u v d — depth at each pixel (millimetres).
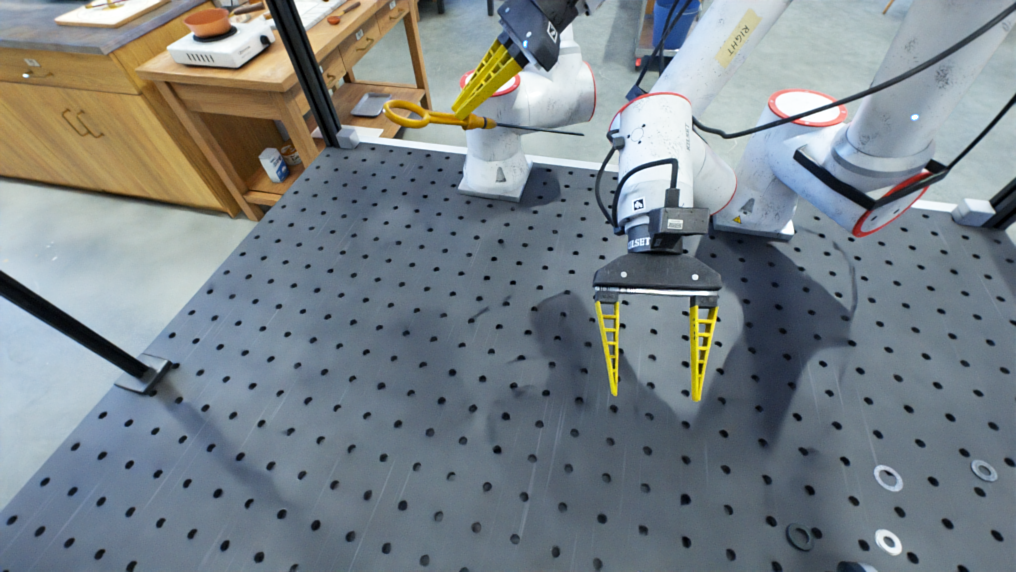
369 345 706
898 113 510
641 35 3078
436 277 793
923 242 792
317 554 521
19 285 508
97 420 645
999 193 783
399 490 563
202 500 566
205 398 660
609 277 441
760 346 672
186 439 632
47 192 2419
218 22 1476
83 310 1859
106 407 658
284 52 1589
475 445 595
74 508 567
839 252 786
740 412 607
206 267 1988
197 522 550
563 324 715
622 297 744
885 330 679
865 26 3288
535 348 688
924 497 530
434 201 931
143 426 636
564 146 2468
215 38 1500
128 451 613
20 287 509
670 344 681
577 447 587
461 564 508
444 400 652
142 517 557
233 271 827
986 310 694
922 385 620
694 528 520
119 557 529
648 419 619
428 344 702
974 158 2229
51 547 539
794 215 852
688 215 360
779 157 697
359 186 977
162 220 2217
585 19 3628
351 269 816
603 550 510
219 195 2093
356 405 641
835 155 602
